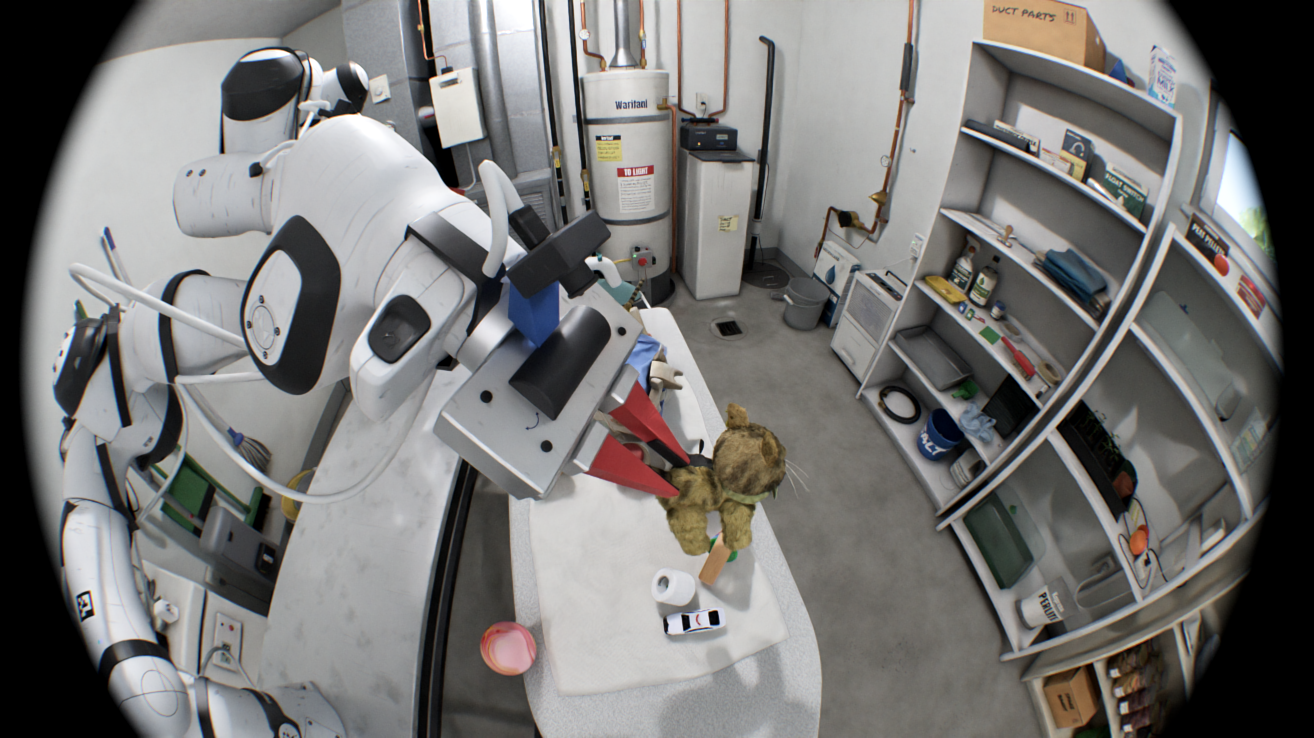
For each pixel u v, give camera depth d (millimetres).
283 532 1014
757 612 372
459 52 1096
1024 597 721
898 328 1424
